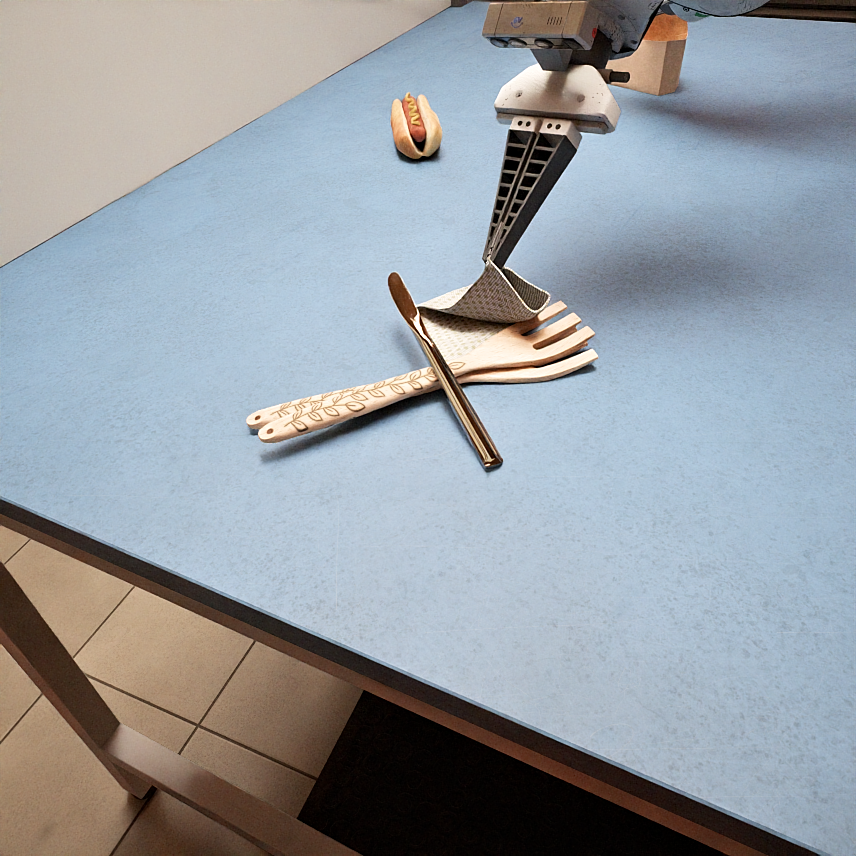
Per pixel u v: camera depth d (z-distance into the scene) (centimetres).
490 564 48.0
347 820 122.1
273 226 85.9
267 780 127.9
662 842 117.1
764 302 69.0
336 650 44.9
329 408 56.7
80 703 104.5
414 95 117.9
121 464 57.0
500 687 41.6
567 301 70.8
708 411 58.0
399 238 82.1
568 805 122.1
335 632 44.8
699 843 116.5
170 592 54.4
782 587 45.6
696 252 76.5
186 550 50.2
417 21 149.6
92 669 145.8
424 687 42.6
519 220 60.2
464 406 57.1
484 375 61.7
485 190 90.2
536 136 60.6
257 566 48.9
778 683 40.9
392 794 124.5
